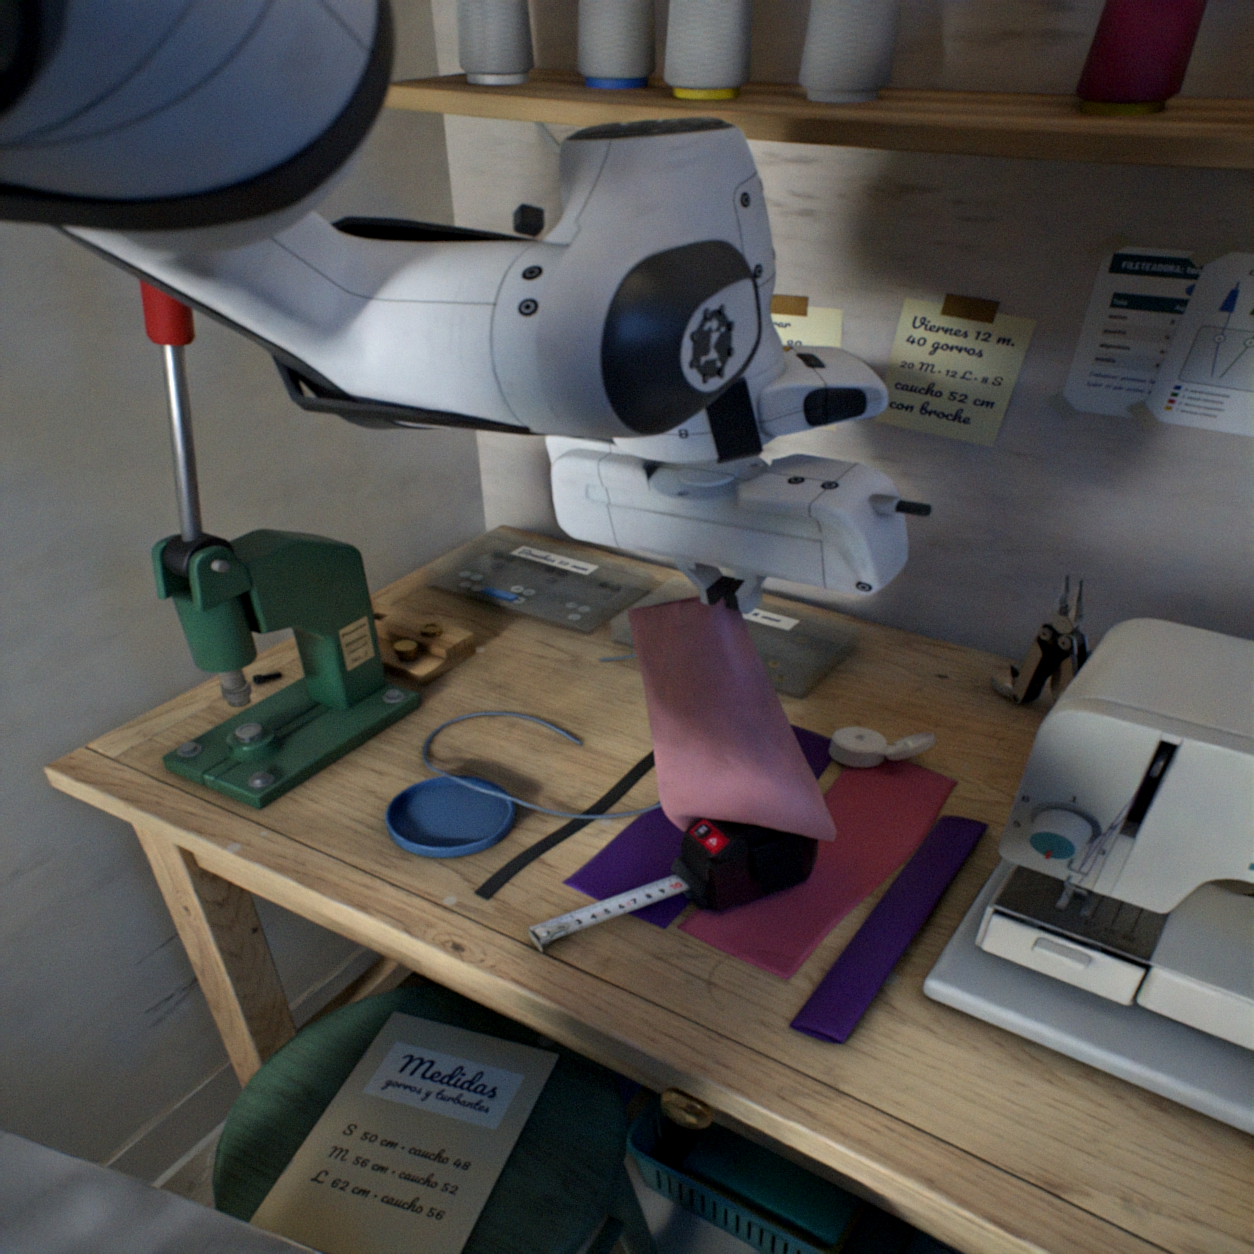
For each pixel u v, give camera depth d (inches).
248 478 40.16
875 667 40.79
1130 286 32.77
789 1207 47.71
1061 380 35.32
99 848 41.56
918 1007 27.86
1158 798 22.02
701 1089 26.38
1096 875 23.98
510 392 18.04
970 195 33.54
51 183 10.13
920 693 39.37
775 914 30.41
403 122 39.67
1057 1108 25.60
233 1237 22.56
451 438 48.31
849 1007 27.32
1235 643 23.74
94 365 33.81
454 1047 39.12
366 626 36.42
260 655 41.53
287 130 10.13
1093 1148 24.83
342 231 19.62
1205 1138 25.09
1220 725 21.28
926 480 39.69
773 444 42.03
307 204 11.34
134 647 39.09
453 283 17.91
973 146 26.55
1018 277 34.18
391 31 10.89
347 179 38.64
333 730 36.51
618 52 32.40
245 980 43.74
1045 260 33.54
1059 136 25.58
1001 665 40.87
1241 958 25.36
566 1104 37.42
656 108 29.86
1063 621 35.51
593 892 31.10
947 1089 25.96
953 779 35.29
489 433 49.16
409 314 18.13
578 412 17.92
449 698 39.14
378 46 10.51
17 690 36.11
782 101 30.52
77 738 38.73
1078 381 35.03
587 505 26.32
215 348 36.95
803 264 37.33
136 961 45.62
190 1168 52.94
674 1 29.92
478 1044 39.21
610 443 25.29
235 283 15.85
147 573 38.28
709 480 24.07
